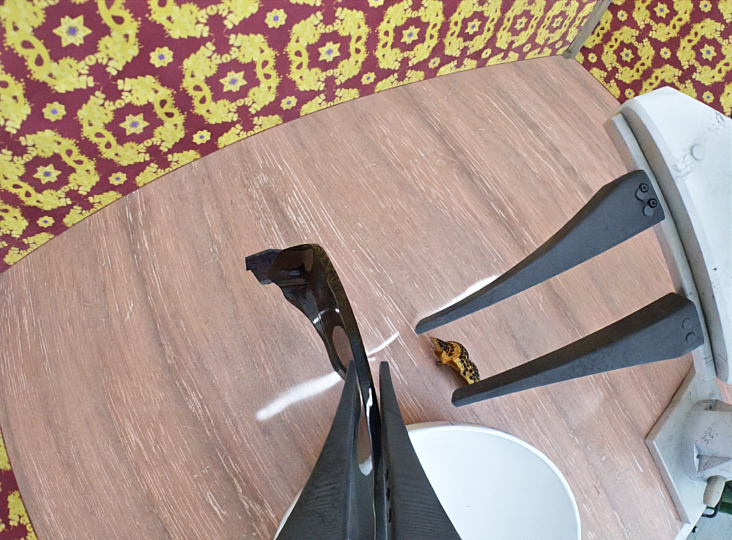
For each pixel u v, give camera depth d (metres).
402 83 0.469
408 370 0.311
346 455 0.077
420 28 0.379
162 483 0.229
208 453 0.252
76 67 0.183
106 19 0.170
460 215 0.391
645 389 0.327
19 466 0.190
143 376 0.269
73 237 0.311
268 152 0.393
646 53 0.459
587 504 0.264
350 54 0.366
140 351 0.278
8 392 0.220
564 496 0.181
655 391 0.327
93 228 0.321
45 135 0.207
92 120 0.235
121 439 0.238
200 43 0.247
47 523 0.173
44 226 0.281
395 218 0.377
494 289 0.114
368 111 0.442
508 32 0.465
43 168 0.230
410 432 0.185
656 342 0.092
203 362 0.286
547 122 0.492
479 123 0.463
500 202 0.407
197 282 0.317
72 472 0.208
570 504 0.173
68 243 0.307
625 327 0.103
